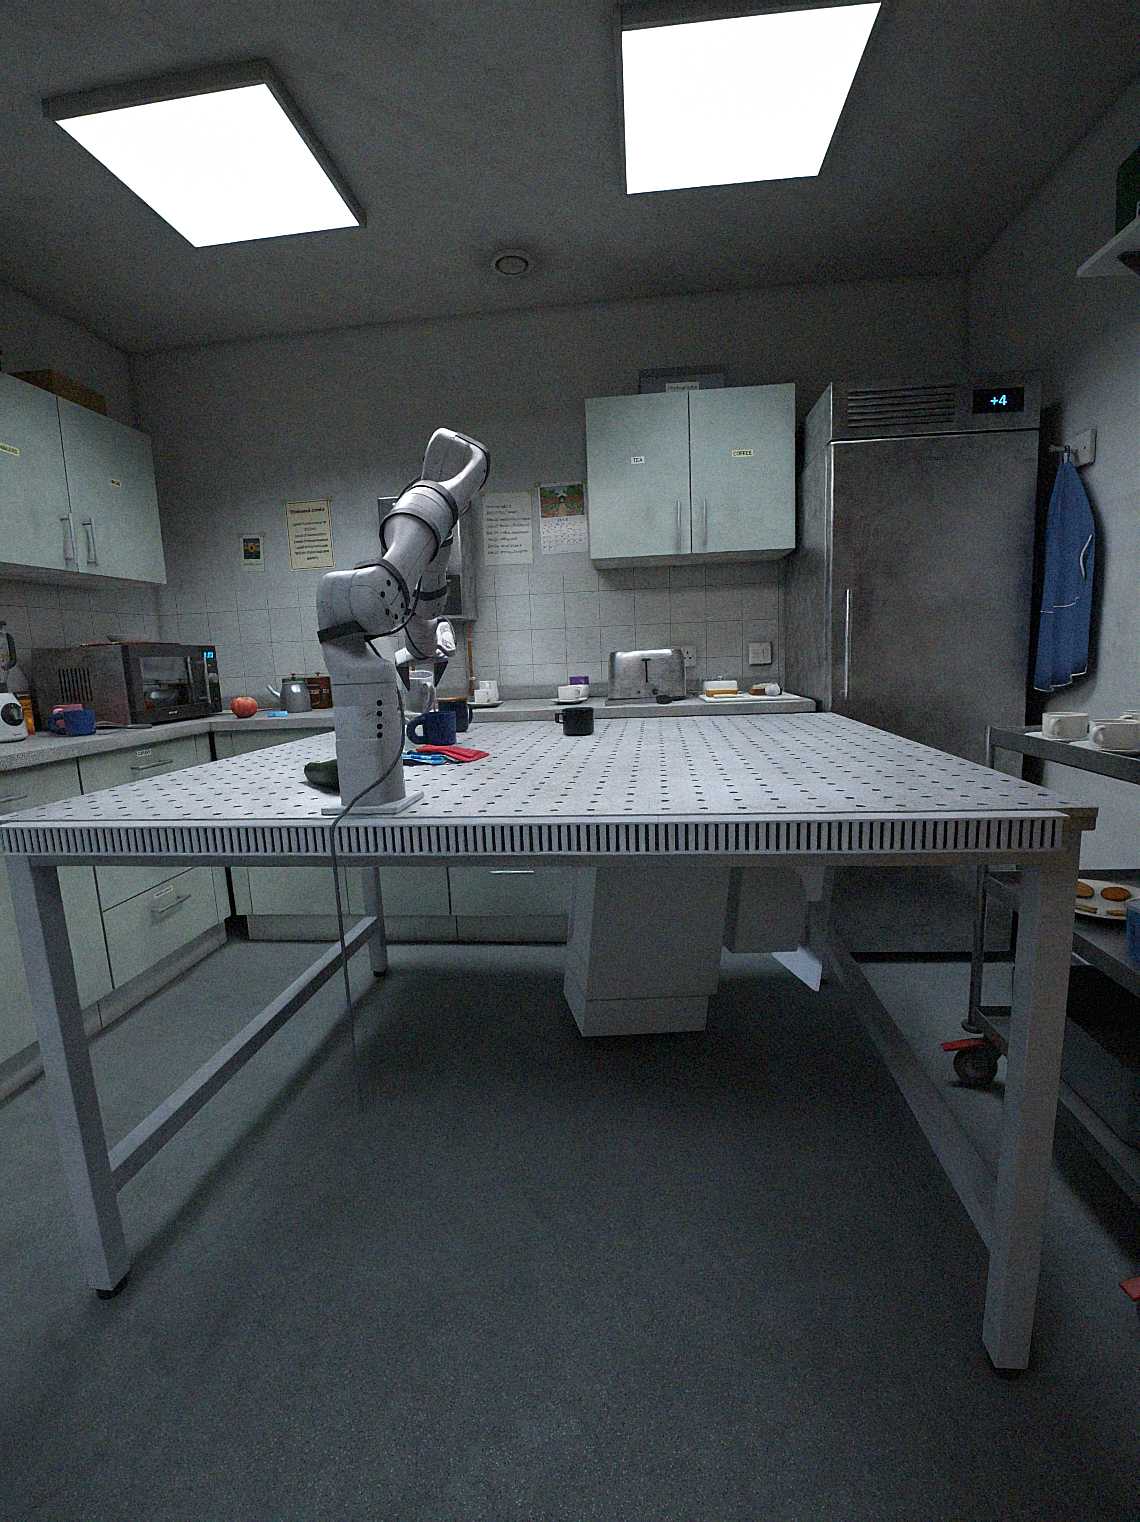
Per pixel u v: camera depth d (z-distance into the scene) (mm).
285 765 1459
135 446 2548
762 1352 1032
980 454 2022
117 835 958
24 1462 902
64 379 2279
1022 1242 929
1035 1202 917
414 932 2656
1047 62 1592
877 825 825
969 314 2566
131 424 2954
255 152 1754
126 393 2925
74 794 1924
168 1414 967
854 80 1594
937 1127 1195
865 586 2115
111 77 1533
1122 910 1366
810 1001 2079
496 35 1490
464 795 1055
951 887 2234
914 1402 946
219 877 2587
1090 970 1570
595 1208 1330
